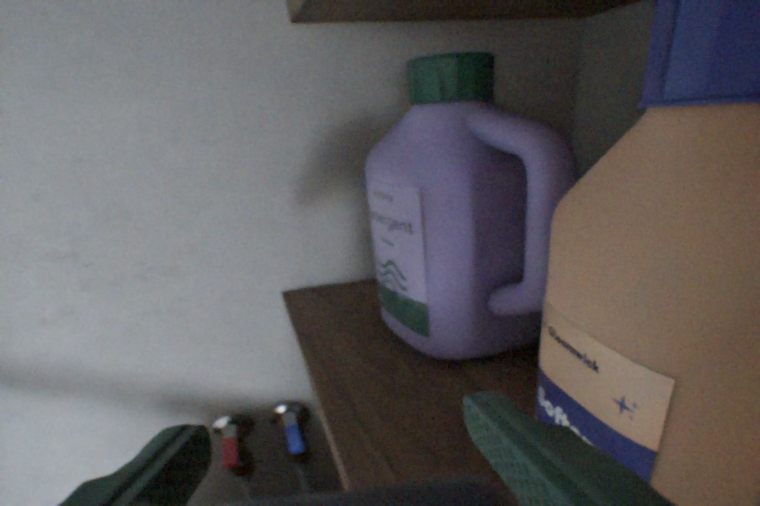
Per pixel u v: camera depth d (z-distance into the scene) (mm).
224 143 472
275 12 434
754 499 143
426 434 294
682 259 119
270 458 672
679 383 132
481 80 317
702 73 118
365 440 292
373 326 449
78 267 488
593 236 147
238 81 451
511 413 118
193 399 595
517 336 376
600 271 147
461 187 304
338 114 489
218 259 524
